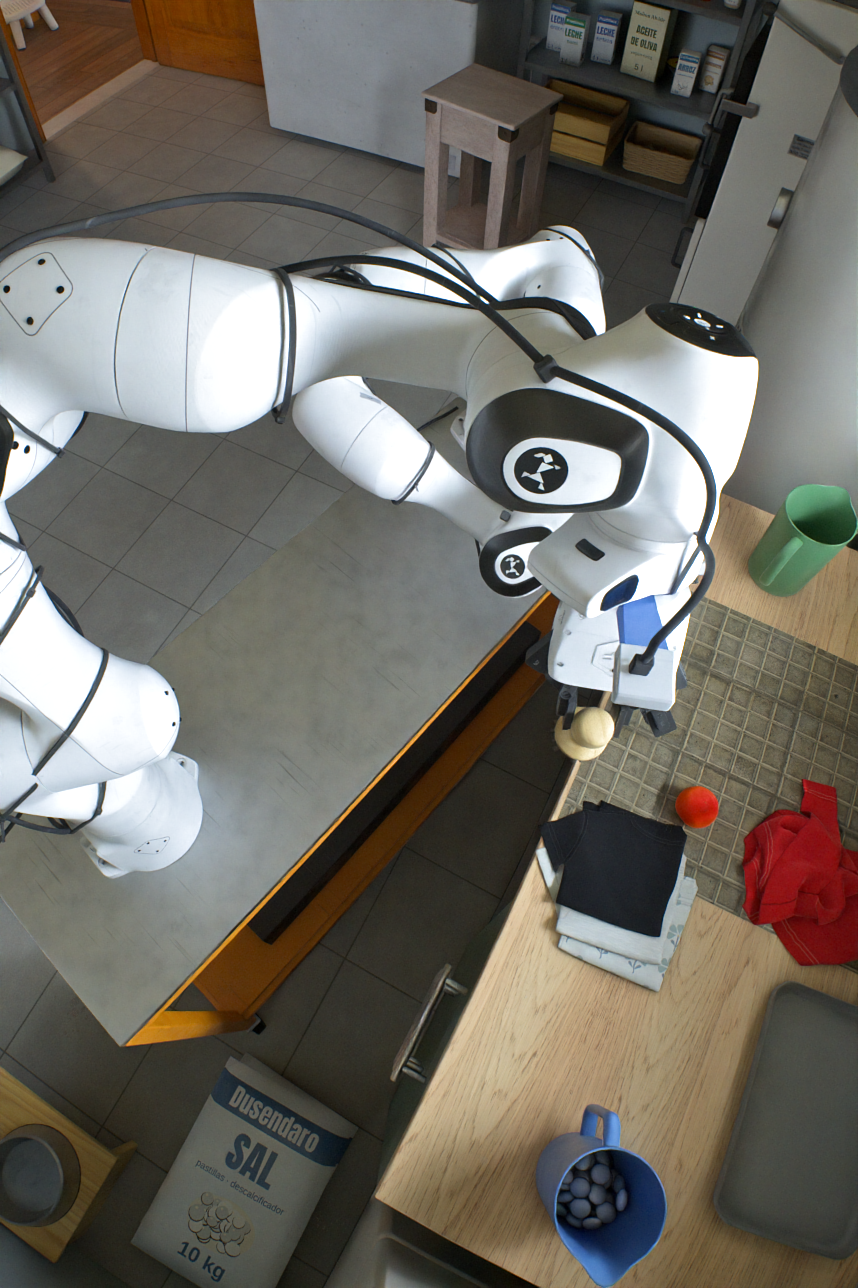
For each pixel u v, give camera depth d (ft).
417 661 3.595
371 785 3.388
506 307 1.683
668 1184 2.582
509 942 3.038
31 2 13.357
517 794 6.243
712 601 3.858
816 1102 2.703
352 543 3.936
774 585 3.805
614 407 1.372
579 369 1.375
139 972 2.893
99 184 10.796
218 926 2.990
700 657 3.695
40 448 1.596
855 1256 2.397
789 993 2.917
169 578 7.273
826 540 3.722
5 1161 4.298
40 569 1.969
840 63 5.330
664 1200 2.140
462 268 3.086
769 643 3.737
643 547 1.562
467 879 5.899
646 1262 2.445
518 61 9.572
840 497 3.576
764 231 6.949
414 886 5.868
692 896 3.087
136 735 2.146
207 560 7.382
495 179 8.288
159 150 11.273
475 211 9.729
